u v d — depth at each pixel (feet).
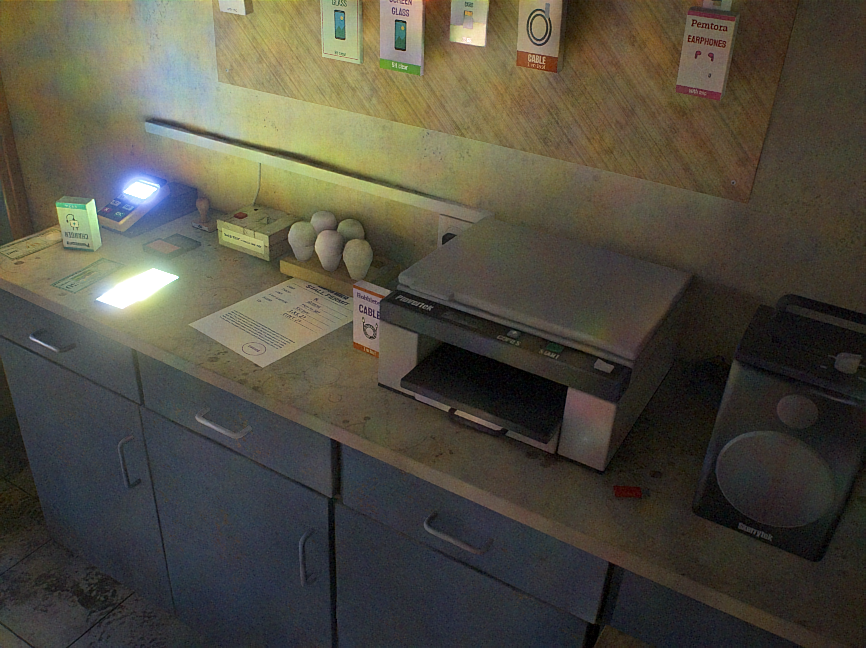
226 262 5.680
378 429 4.149
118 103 6.576
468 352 4.345
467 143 5.031
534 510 3.692
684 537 3.586
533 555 3.893
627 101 4.358
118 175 6.964
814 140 3.986
